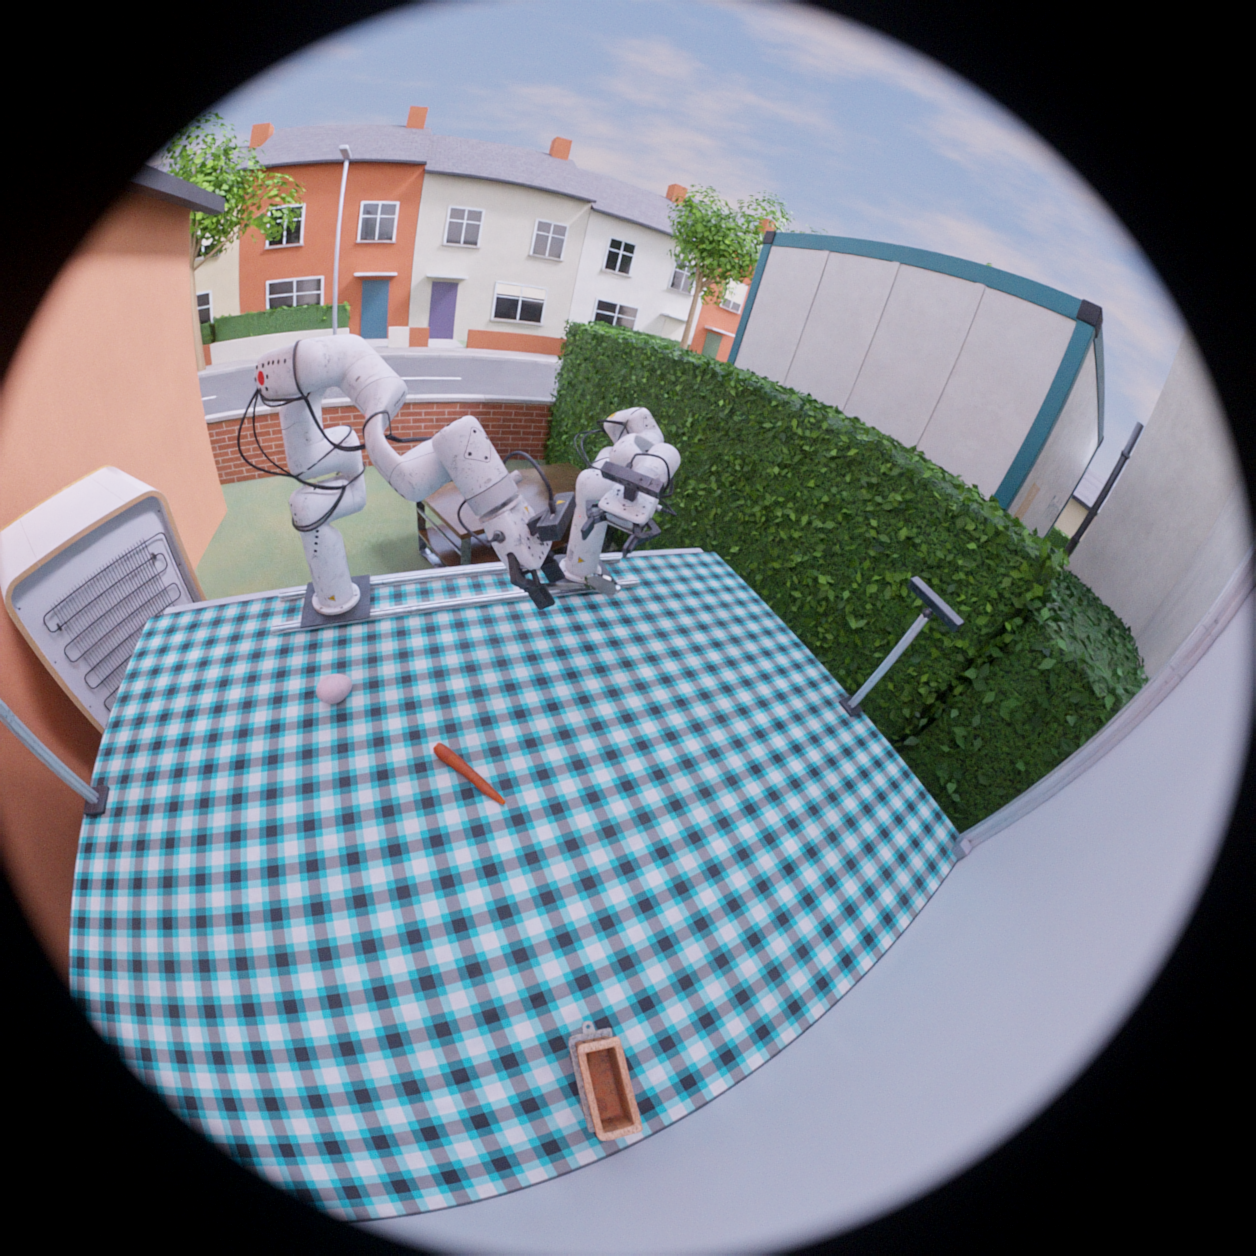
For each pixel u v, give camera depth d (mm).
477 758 735
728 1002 481
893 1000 372
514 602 1089
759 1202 125
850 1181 107
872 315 1598
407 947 462
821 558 1511
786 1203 112
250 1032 279
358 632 888
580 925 550
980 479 1371
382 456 512
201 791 509
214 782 532
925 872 688
